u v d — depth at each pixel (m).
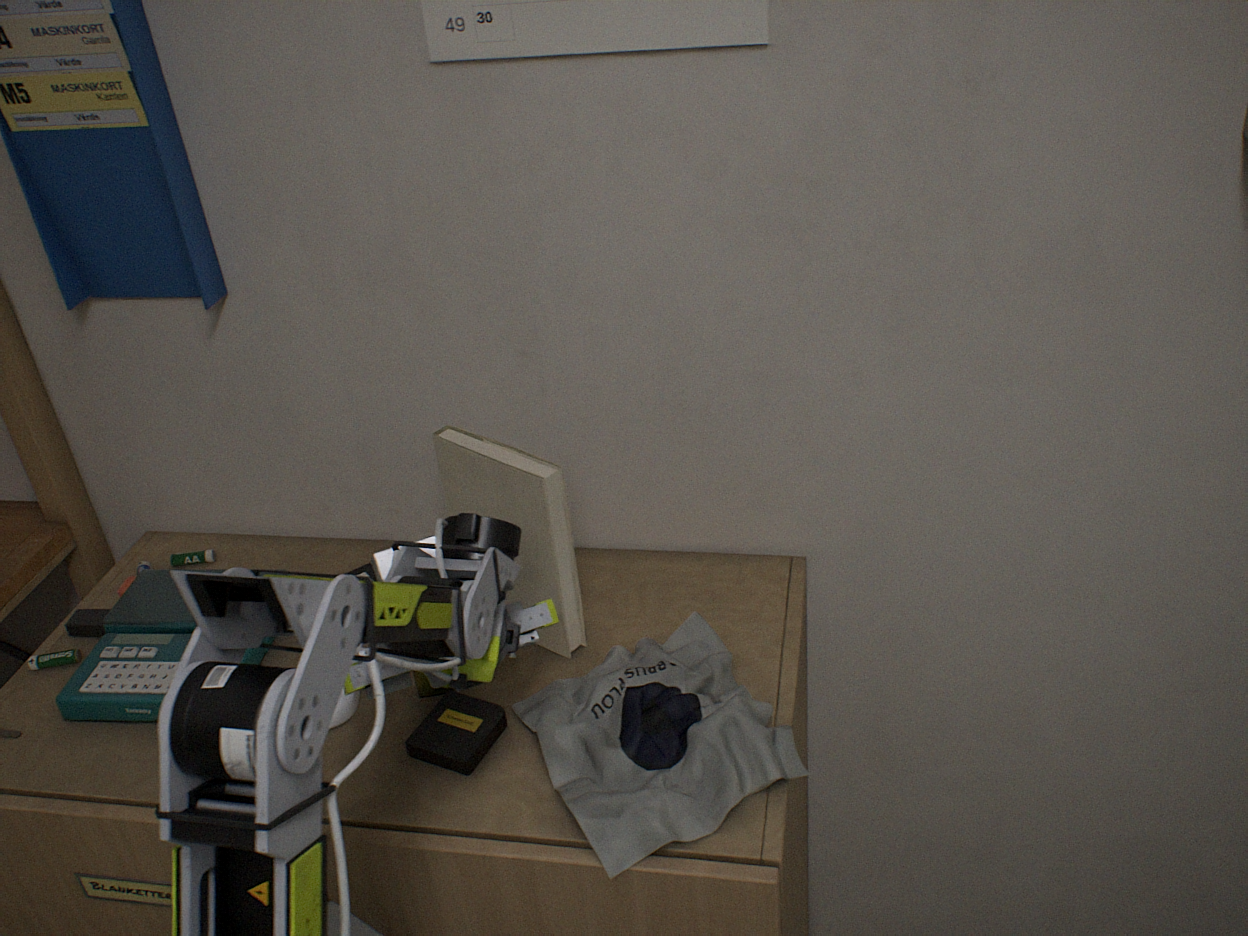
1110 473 1.112
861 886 1.501
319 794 0.580
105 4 1.012
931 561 1.206
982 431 1.114
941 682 1.291
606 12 0.965
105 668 1.115
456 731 1.024
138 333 1.245
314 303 1.181
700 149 1.018
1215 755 1.272
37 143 1.101
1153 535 1.139
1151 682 1.236
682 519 1.239
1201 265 0.989
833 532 1.210
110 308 1.234
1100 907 1.436
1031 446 1.112
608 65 0.994
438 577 0.880
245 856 0.600
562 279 1.112
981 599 1.220
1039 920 1.470
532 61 1.005
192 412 1.289
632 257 1.086
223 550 1.339
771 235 1.048
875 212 1.018
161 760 0.552
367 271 1.149
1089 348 1.048
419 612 0.696
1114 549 1.156
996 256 1.019
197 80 1.075
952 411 1.108
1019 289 1.031
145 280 1.194
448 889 0.966
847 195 1.015
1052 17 0.908
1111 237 0.991
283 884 0.560
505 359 1.173
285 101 1.069
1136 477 1.109
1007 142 0.965
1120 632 1.209
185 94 1.084
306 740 0.565
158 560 1.334
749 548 1.243
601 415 1.188
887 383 1.106
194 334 1.231
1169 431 1.077
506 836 0.944
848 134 0.987
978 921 1.493
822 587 1.252
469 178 1.075
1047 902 1.449
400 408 1.232
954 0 0.915
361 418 1.249
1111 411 1.077
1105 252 0.999
